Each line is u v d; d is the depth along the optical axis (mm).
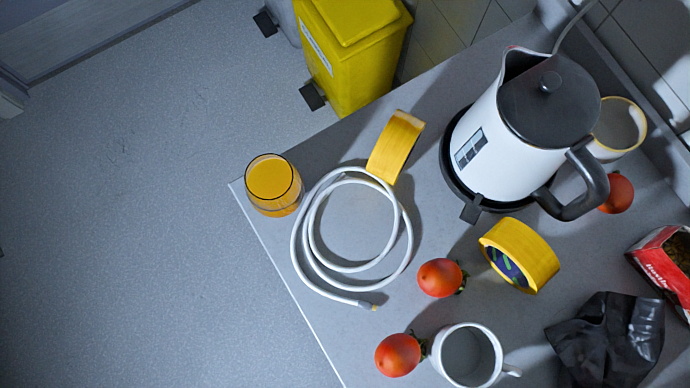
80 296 1615
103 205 1685
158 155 1726
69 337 1585
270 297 1616
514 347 718
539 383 707
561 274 742
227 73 1799
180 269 1636
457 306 731
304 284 738
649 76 727
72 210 1680
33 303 1609
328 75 1509
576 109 564
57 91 1781
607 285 739
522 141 568
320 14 1291
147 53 1816
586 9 725
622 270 744
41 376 1557
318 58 1507
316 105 1718
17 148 1730
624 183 710
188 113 1763
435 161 782
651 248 685
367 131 794
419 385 705
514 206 745
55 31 1644
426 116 800
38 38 1631
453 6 1115
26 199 1689
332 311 729
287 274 741
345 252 749
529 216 762
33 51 1666
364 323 725
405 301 732
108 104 1770
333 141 789
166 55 1815
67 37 1693
